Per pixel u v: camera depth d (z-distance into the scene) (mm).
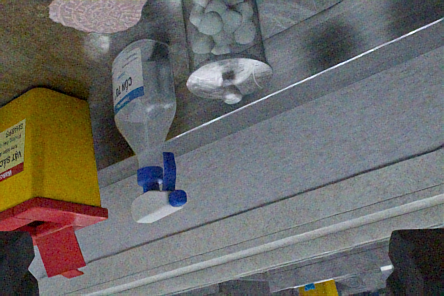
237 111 846
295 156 844
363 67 769
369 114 788
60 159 848
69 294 1066
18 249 94
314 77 778
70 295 1064
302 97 830
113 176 1028
